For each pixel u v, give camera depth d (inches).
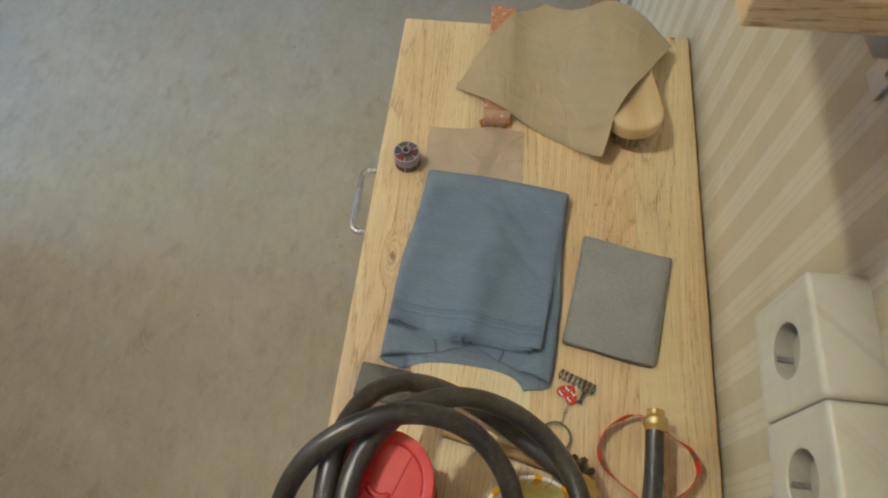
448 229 28.12
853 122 17.37
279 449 53.67
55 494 52.43
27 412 55.50
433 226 28.20
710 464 23.94
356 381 25.63
